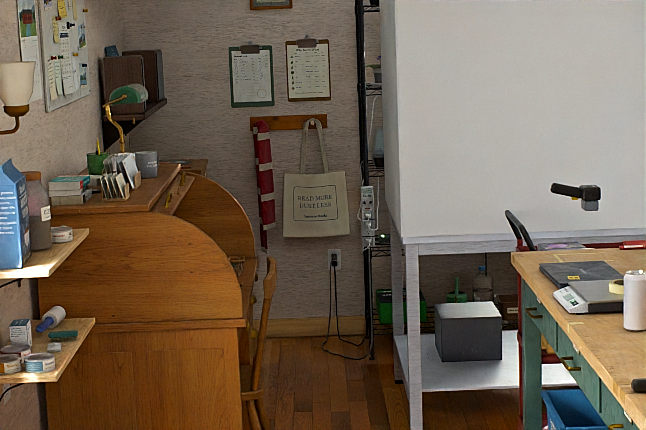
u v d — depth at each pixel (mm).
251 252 5458
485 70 5055
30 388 4369
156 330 4432
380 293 6906
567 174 5125
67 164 5180
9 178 3633
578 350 3660
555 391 4562
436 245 5179
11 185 3635
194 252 4390
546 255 4577
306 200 6956
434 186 5125
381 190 7051
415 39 5031
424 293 7145
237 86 6943
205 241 4384
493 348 5693
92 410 4473
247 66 6927
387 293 6895
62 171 5072
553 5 5018
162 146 7000
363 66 6415
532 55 5048
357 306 7153
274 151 7011
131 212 4366
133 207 4348
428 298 7150
